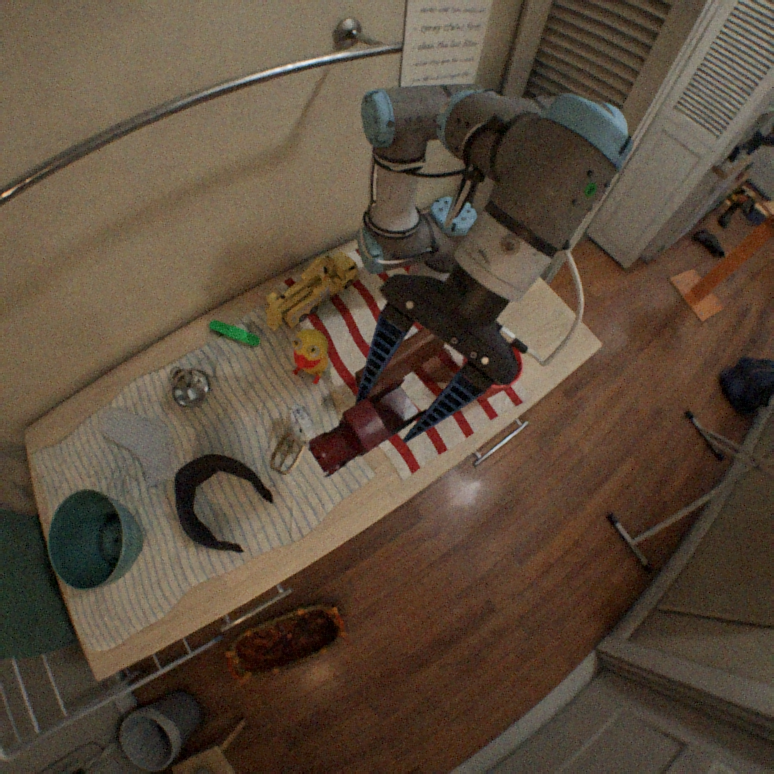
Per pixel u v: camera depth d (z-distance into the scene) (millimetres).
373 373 348
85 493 474
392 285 282
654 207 1591
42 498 546
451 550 1318
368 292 763
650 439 1525
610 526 1353
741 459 1129
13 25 190
